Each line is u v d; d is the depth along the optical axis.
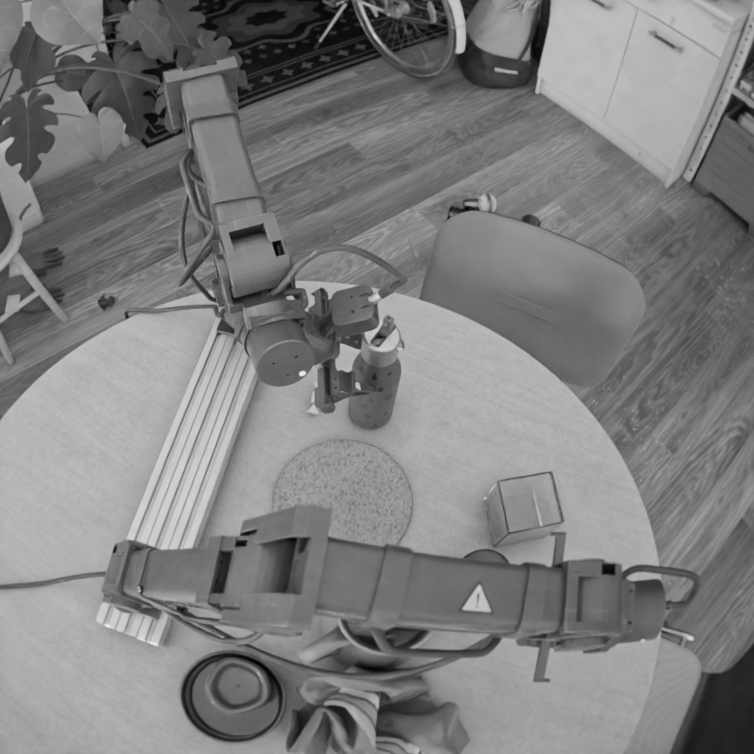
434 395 0.889
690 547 1.314
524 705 0.573
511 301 1.070
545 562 0.707
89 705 0.576
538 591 0.357
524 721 0.558
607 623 0.344
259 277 0.610
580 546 0.717
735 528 1.325
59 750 0.524
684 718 0.698
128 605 0.548
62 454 0.821
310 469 0.806
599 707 0.554
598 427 0.838
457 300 1.120
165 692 0.599
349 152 2.393
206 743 0.554
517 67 2.620
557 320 1.040
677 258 2.017
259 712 0.581
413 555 0.366
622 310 0.944
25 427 0.848
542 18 2.733
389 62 2.850
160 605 0.509
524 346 1.119
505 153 2.395
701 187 2.235
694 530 1.346
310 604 0.327
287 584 0.387
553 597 0.359
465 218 1.021
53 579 0.678
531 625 0.340
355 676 0.465
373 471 0.802
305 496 0.779
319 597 0.335
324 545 0.354
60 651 0.623
